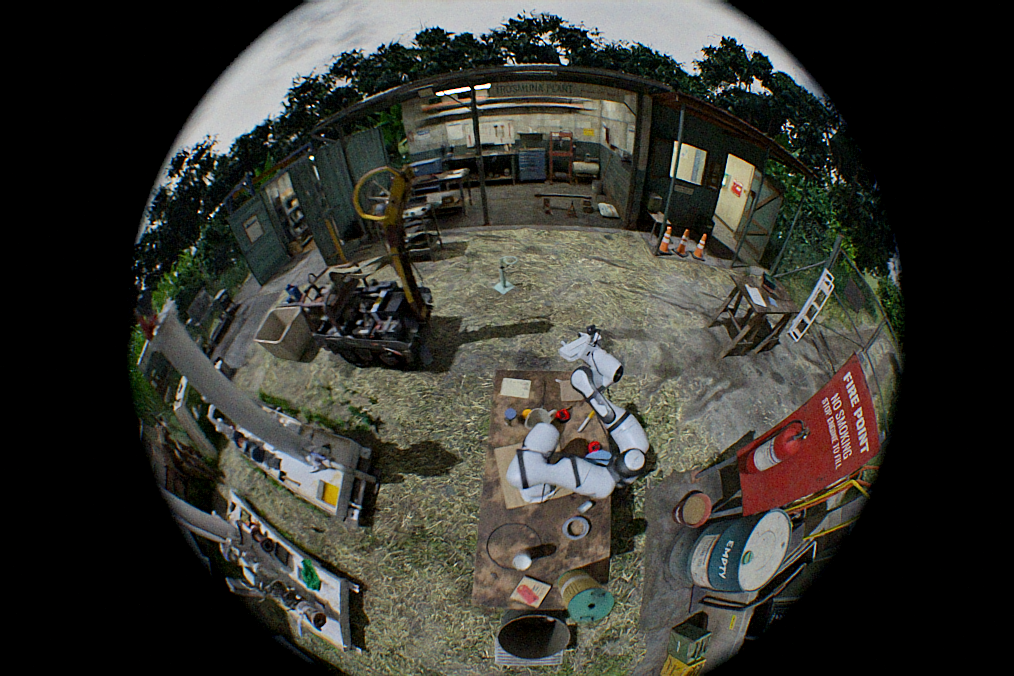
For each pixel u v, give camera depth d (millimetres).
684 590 872
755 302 1773
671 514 1412
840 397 349
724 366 2256
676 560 1054
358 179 4718
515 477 735
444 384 2385
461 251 3884
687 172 5290
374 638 599
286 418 1814
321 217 3656
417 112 4679
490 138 5391
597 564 746
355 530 1396
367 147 4669
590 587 484
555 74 2261
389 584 1096
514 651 523
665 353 2455
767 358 2219
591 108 4504
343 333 2095
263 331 2477
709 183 3499
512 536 879
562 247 3807
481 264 3606
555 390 1364
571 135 4923
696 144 2983
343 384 2223
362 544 1318
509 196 5386
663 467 1704
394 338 2082
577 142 5337
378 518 1513
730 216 4464
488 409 2204
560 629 724
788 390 1850
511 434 1217
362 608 838
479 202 5246
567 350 1111
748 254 3888
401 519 1534
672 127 2886
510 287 3228
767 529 543
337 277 1924
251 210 3155
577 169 5610
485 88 4263
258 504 1241
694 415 1962
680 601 800
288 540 1099
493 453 1155
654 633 622
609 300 3007
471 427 2097
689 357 2391
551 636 688
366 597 943
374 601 934
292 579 697
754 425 1723
